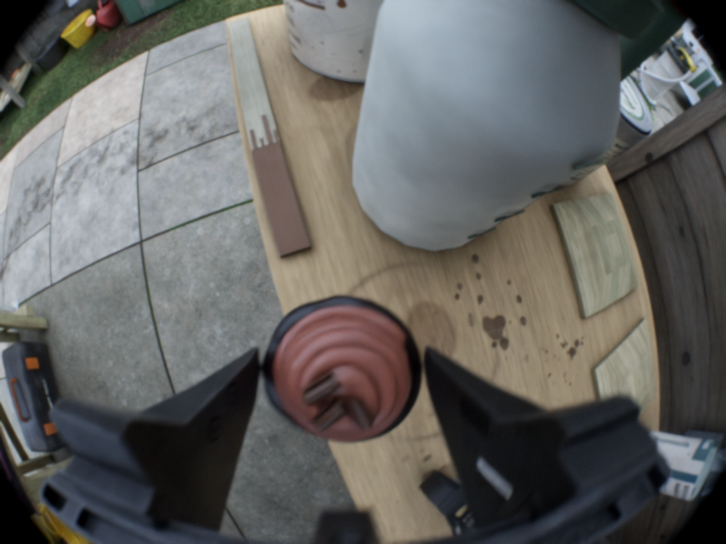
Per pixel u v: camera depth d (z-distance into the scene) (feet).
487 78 0.268
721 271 0.808
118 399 2.644
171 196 3.130
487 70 0.263
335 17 0.627
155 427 0.165
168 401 0.231
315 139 0.856
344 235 0.816
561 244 0.890
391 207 0.638
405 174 0.499
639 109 0.548
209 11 3.734
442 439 0.749
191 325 2.925
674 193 1.092
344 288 0.793
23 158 2.883
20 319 2.033
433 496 0.596
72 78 3.253
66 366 2.577
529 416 0.195
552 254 0.879
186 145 3.254
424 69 0.299
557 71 0.235
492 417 0.234
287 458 2.794
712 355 0.881
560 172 0.347
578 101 0.252
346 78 0.888
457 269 0.833
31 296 2.625
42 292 2.670
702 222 0.913
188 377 2.825
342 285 0.793
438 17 0.261
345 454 0.718
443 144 0.375
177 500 0.166
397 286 0.808
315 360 0.325
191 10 3.730
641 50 0.290
